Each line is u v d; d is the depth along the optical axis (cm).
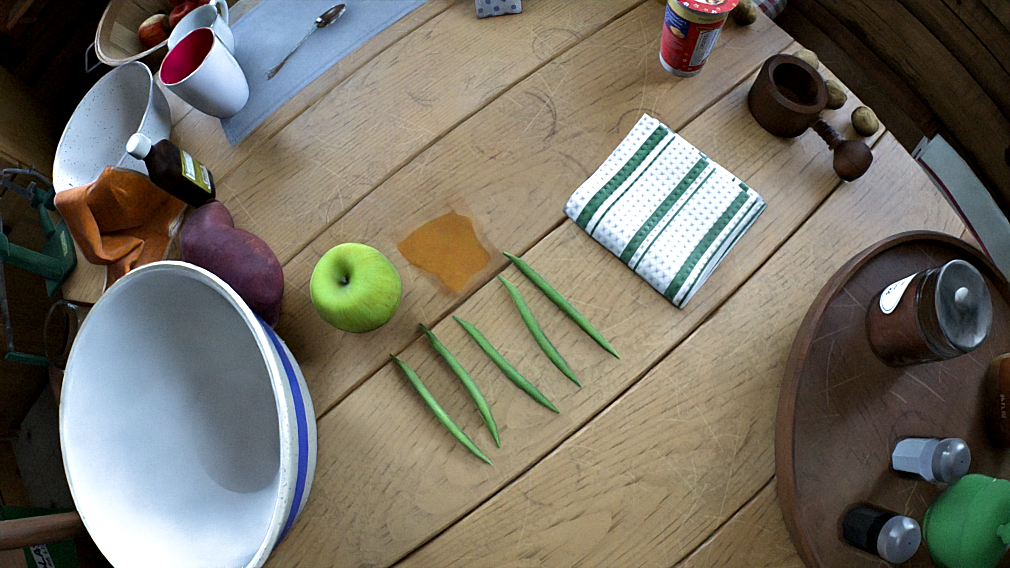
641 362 40.0
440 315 43.1
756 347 39.0
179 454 41.0
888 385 33.1
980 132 60.4
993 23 44.4
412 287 44.0
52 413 130.0
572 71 47.6
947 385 32.0
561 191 44.5
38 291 102.3
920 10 57.5
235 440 41.9
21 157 75.9
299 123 50.3
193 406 43.1
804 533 29.8
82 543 38.4
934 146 65.2
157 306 37.7
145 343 39.5
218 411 42.8
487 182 45.6
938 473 24.6
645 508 37.0
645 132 44.2
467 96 48.2
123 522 32.2
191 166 45.5
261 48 54.5
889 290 31.9
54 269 48.3
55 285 49.9
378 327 41.4
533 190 44.8
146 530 33.5
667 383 39.3
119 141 53.3
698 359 39.4
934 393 32.1
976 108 58.6
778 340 38.8
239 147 50.8
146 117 43.7
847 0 71.1
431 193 46.0
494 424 39.7
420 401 41.4
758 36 46.4
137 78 49.0
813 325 33.7
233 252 38.7
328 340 43.7
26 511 96.5
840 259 39.7
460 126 47.4
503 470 39.2
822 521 31.4
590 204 42.2
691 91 45.5
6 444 126.7
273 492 39.3
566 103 46.7
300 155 49.2
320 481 40.7
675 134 44.2
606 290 41.8
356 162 47.9
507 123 46.9
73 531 37.6
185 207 49.3
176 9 75.0
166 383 41.8
